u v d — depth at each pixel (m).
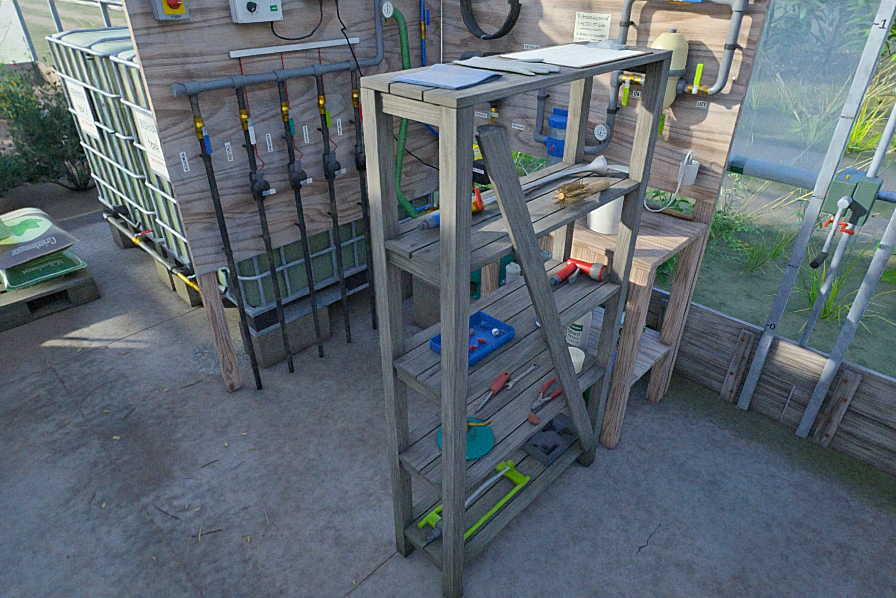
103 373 2.666
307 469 2.168
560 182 1.565
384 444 2.280
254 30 2.017
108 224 4.147
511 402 1.781
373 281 2.984
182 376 2.648
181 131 1.964
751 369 2.362
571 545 1.890
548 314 1.430
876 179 1.810
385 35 2.423
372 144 1.141
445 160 1.009
